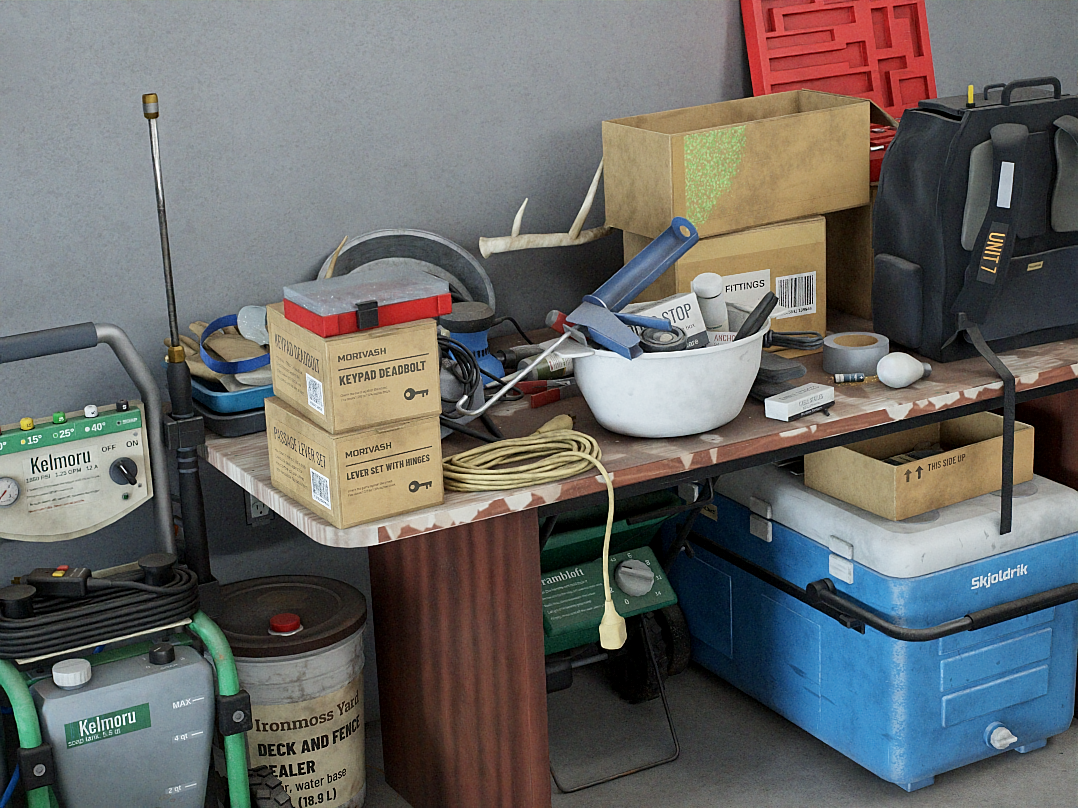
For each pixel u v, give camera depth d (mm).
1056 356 3641
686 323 3322
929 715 3642
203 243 3674
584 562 3782
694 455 3253
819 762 3841
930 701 3635
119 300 3624
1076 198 3654
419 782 3697
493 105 3887
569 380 3572
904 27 4219
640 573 3760
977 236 3537
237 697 3221
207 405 3432
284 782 3628
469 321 3535
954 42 4379
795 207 3697
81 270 3578
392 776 3805
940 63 4375
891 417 3430
